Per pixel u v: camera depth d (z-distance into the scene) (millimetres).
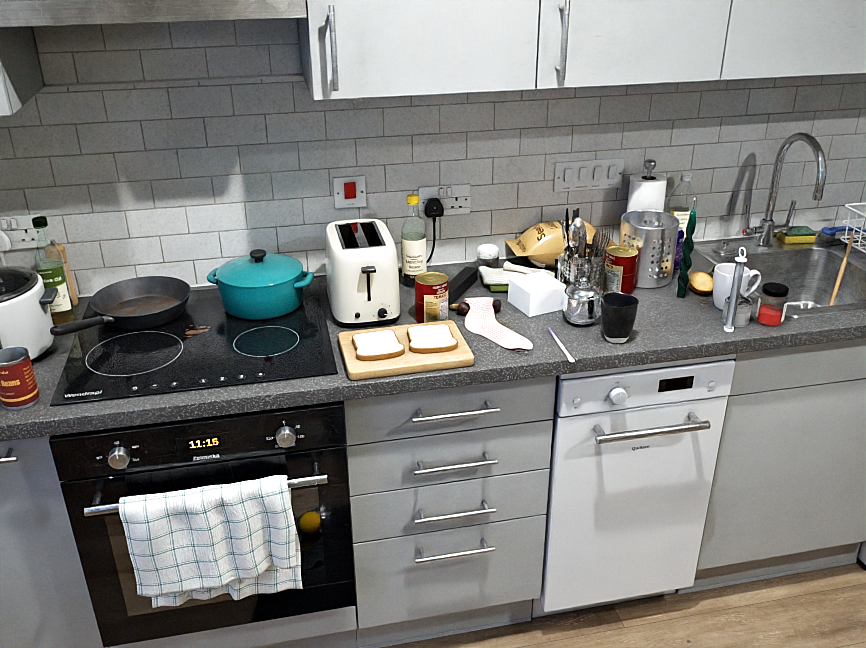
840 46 1940
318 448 1795
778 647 2228
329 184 2153
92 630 1920
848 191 2514
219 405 1683
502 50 1772
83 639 1926
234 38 1946
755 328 1951
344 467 1815
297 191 2143
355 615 2080
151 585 1756
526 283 2096
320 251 2230
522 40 1772
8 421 1612
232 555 1772
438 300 1945
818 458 2188
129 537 1694
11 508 1730
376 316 1958
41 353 1829
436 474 1934
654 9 1804
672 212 2339
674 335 1921
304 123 2069
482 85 1797
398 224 2244
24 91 1732
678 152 2330
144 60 1925
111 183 2033
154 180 2052
